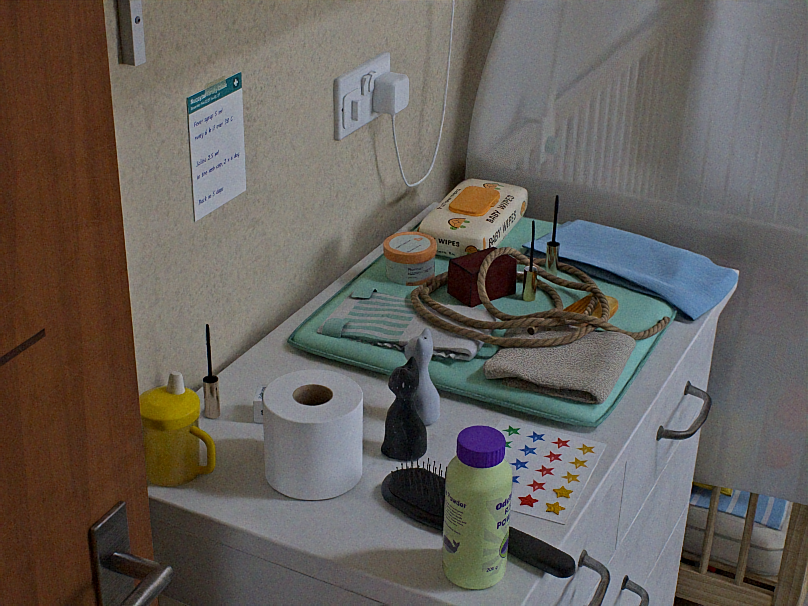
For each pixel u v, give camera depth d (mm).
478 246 1788
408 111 1920
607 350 1553
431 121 2002
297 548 1290
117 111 1307
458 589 1240
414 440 1412
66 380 948
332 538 1304
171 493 1365
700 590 2229
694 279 1774
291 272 1713
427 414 1478
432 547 1295
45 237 890
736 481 2301
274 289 1683
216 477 1392
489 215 1839
